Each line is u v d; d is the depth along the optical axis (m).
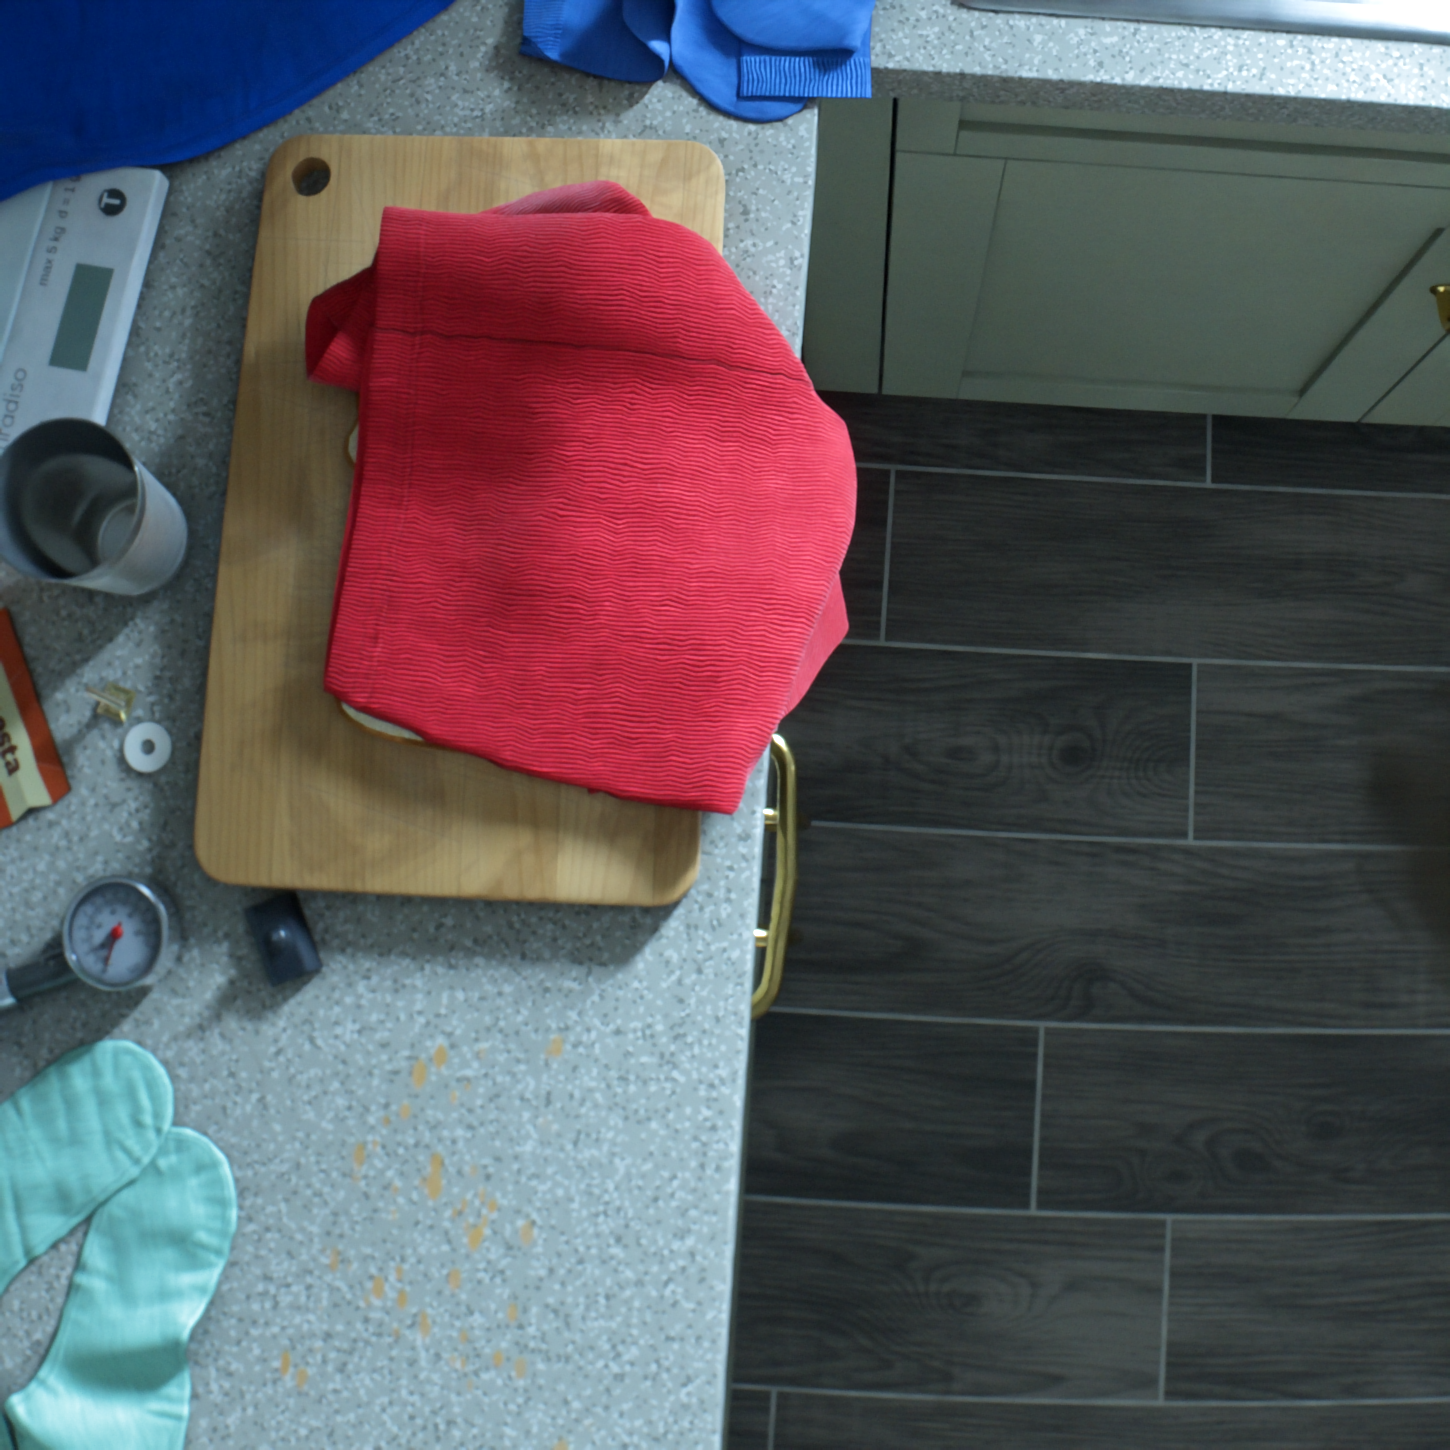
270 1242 0.775
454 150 0.958
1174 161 1.179
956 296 1.455
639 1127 0.804
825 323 1.541
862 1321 1.542
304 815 0.832
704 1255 0.784
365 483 0.876
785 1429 1.502
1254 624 1.793
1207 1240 1.578
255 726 0.846
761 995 0.928
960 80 1.012
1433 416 1.714
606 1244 0.784
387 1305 0.768
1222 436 1.861
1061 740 1.745
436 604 0.856
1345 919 1.691
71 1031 0.804
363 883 0.823
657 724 0.841
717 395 0.900
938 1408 1.515
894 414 1.857
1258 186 1.210
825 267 1.408
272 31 0.996
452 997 0.822
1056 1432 1.509
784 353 0.919
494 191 0.950
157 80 0.984
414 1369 0.758
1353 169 1.174
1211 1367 1.535
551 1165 0.796
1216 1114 1.621
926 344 1.580
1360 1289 1.563
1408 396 1.654
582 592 0.855
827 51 1.003
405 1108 0.801
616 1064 0.815
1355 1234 1.582
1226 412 1.735
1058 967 1.667
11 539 0.804
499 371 0.880
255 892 0.834
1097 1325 1.547
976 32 1.014
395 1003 0.819
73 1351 0.743
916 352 1.604
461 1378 0.757
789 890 0.949
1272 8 1.022
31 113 0.973
